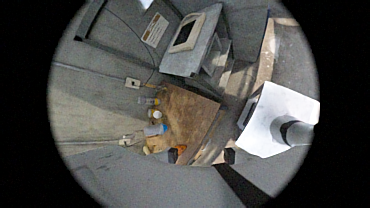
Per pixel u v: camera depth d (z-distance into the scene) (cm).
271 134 22.5
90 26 16.3
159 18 42.6
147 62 54.8
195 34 34.7
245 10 26.4
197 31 34.8
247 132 32.0
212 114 33.5
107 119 43.7
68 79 17.5
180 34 46.7
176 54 48.3
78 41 15.0
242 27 41.5
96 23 18.4
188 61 39.0
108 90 39.9
